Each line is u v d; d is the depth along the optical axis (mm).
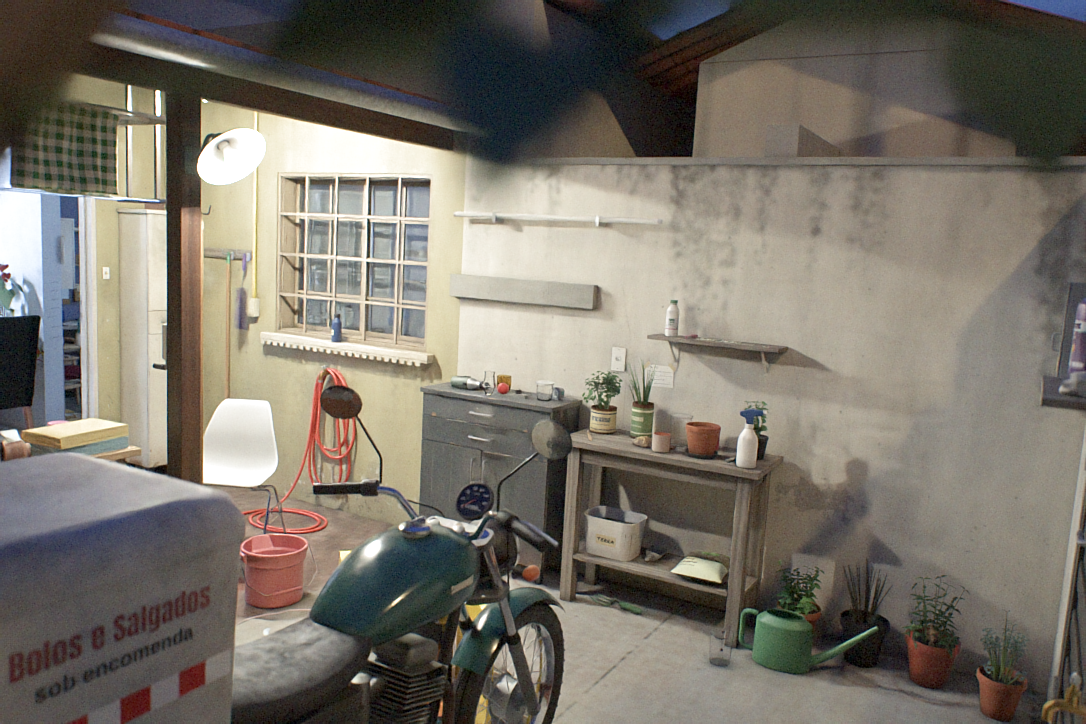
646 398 4141
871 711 3317
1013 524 3539
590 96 118
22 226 6728
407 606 1957
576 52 140
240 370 5718
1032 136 201
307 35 167
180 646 1289
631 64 122
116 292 5710
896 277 3675
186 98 3247
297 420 5500
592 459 4072
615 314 4338
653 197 4183
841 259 3779
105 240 5602
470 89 125
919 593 3742
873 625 3702
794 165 3840
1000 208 3461
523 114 120
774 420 3988
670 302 4087
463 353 4818
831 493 3890
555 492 4342
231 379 5769
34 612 1084
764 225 3931
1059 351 3143
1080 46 173
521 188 4541
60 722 1137
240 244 5613
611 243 4314
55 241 6715
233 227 5631
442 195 4793
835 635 3938
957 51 179
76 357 7975
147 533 1218
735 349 4049
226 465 4593
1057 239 3374
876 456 3780
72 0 186
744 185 3960
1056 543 3469
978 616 3635
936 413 3645
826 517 3910
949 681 3595
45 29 180
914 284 3643
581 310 4430
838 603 3918
